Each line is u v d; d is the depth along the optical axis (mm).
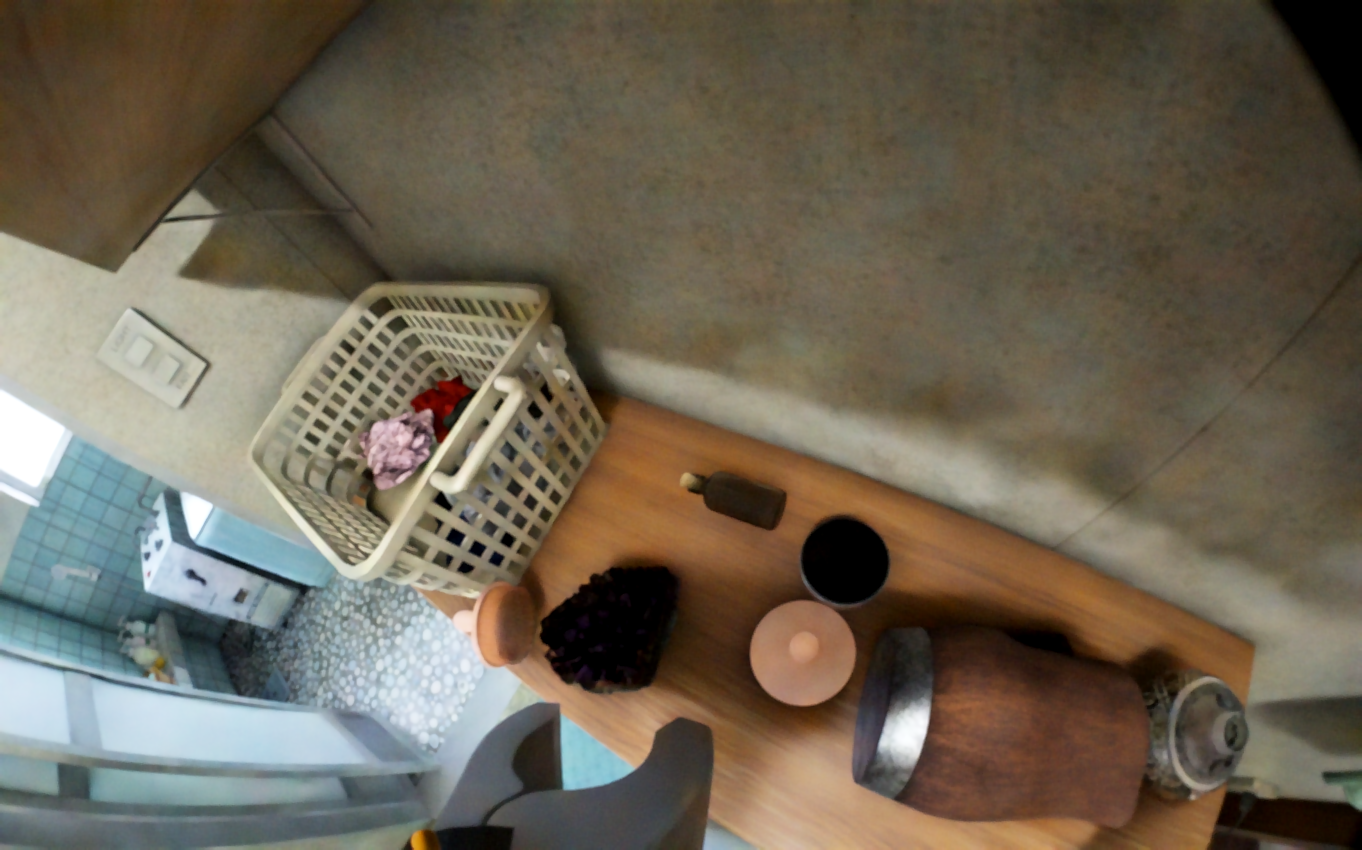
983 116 111
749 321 312
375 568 306
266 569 1549
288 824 792
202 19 53
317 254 500
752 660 346
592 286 378
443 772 1233
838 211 193
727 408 444
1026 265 150
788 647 338
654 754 155
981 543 327
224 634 2009
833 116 150
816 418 370
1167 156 71
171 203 284
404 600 1592
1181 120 58
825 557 353
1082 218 115
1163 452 160
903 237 183
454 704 1332
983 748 180
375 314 603
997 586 308
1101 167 94
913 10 93
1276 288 63
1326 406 63
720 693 365
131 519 1487
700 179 222
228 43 79
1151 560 221
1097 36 60
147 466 413
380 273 583
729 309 312
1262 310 73
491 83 216
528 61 192
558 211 307
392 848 1064
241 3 60
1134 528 215
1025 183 122
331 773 888
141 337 356
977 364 218
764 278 266
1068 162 102
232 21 66
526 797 128
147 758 527
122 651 1357
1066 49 71
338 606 1717
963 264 174
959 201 149
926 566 341
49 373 287
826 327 272
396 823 1051
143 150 98
